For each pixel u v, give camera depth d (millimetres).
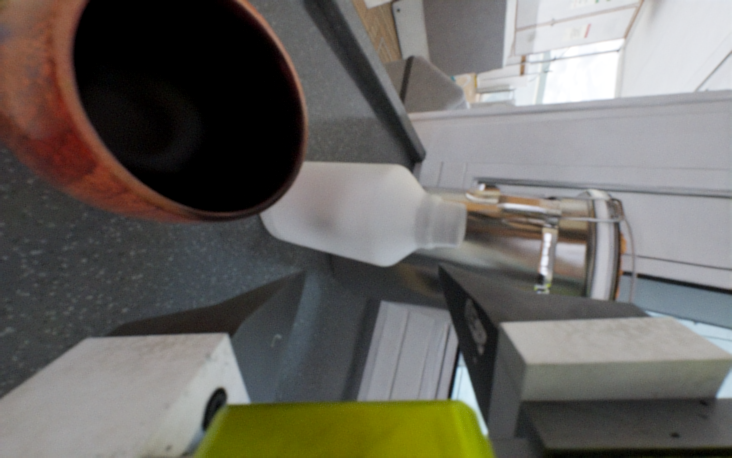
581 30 3200
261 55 90
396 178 133
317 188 145
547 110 333
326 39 202
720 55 1734
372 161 290
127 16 86
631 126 286
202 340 60
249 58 95
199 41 97
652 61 2780
